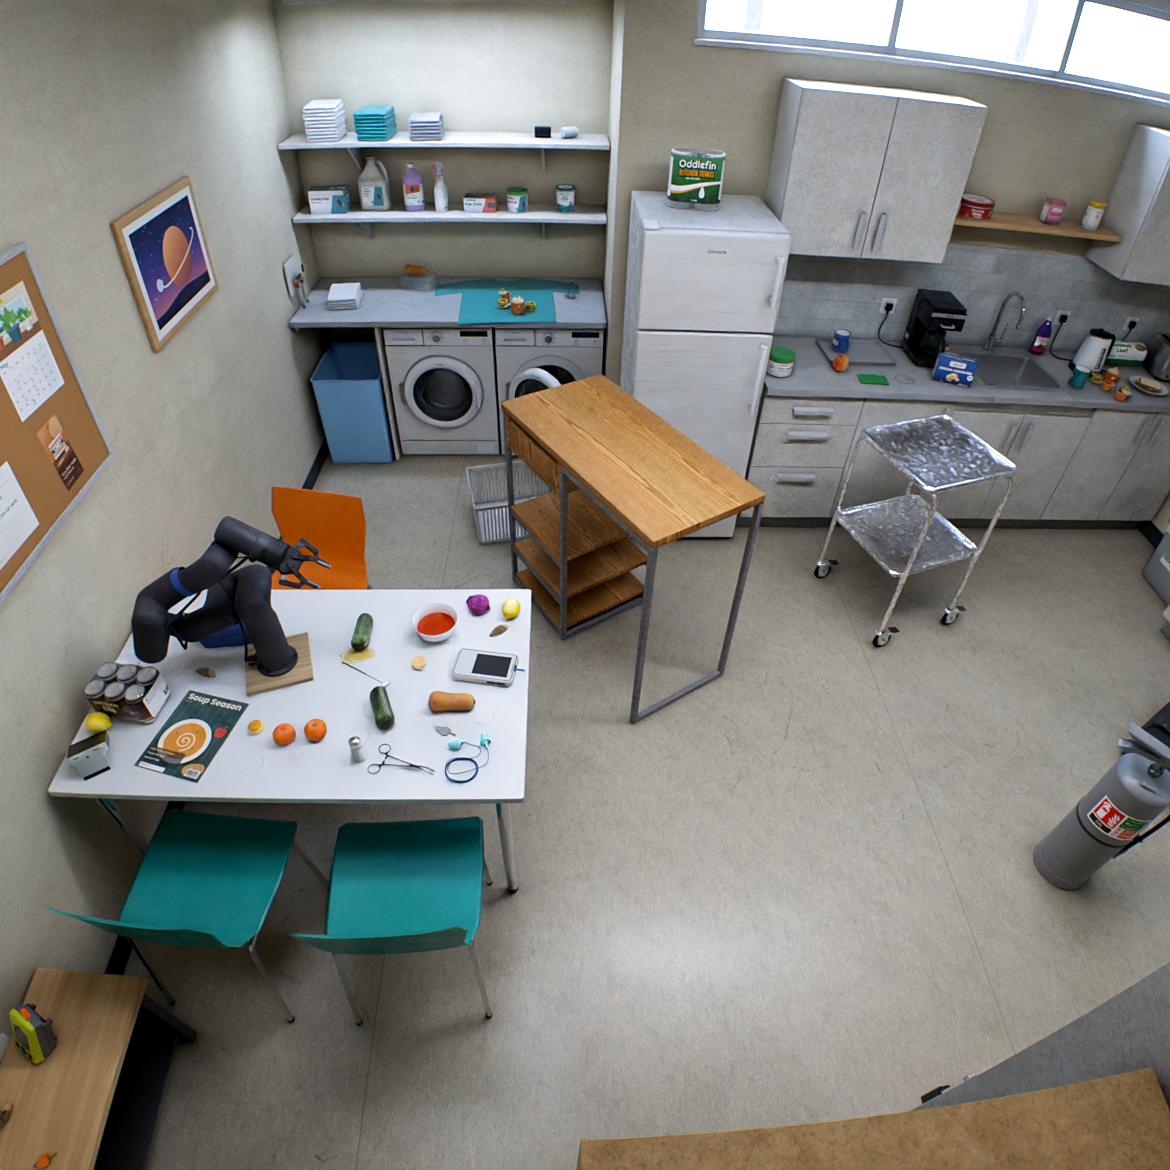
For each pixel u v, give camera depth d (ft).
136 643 6.005
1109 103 9.681
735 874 8.084
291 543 9.345
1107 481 12.239
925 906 7.820
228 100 9.253
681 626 11.007
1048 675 10.481
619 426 9.144
